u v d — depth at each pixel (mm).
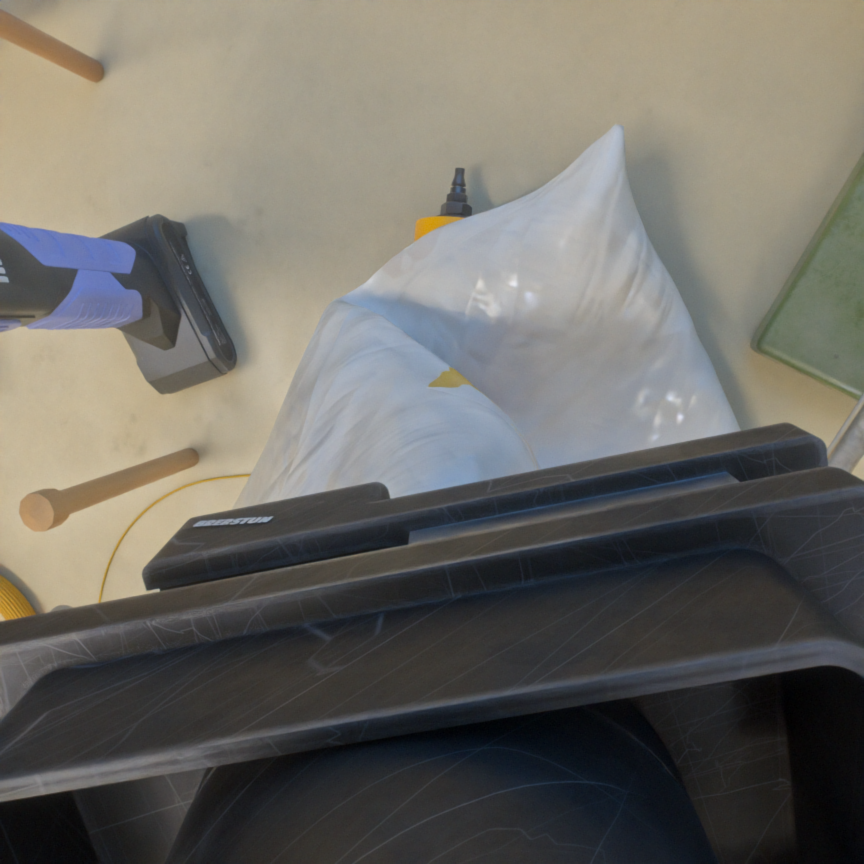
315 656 69
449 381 244
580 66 357
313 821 52
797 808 79
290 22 383
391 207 388
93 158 419
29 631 80
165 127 407
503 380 338
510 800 53
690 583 67
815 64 336
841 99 336
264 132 396
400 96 377
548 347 331
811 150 342
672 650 58
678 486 86
